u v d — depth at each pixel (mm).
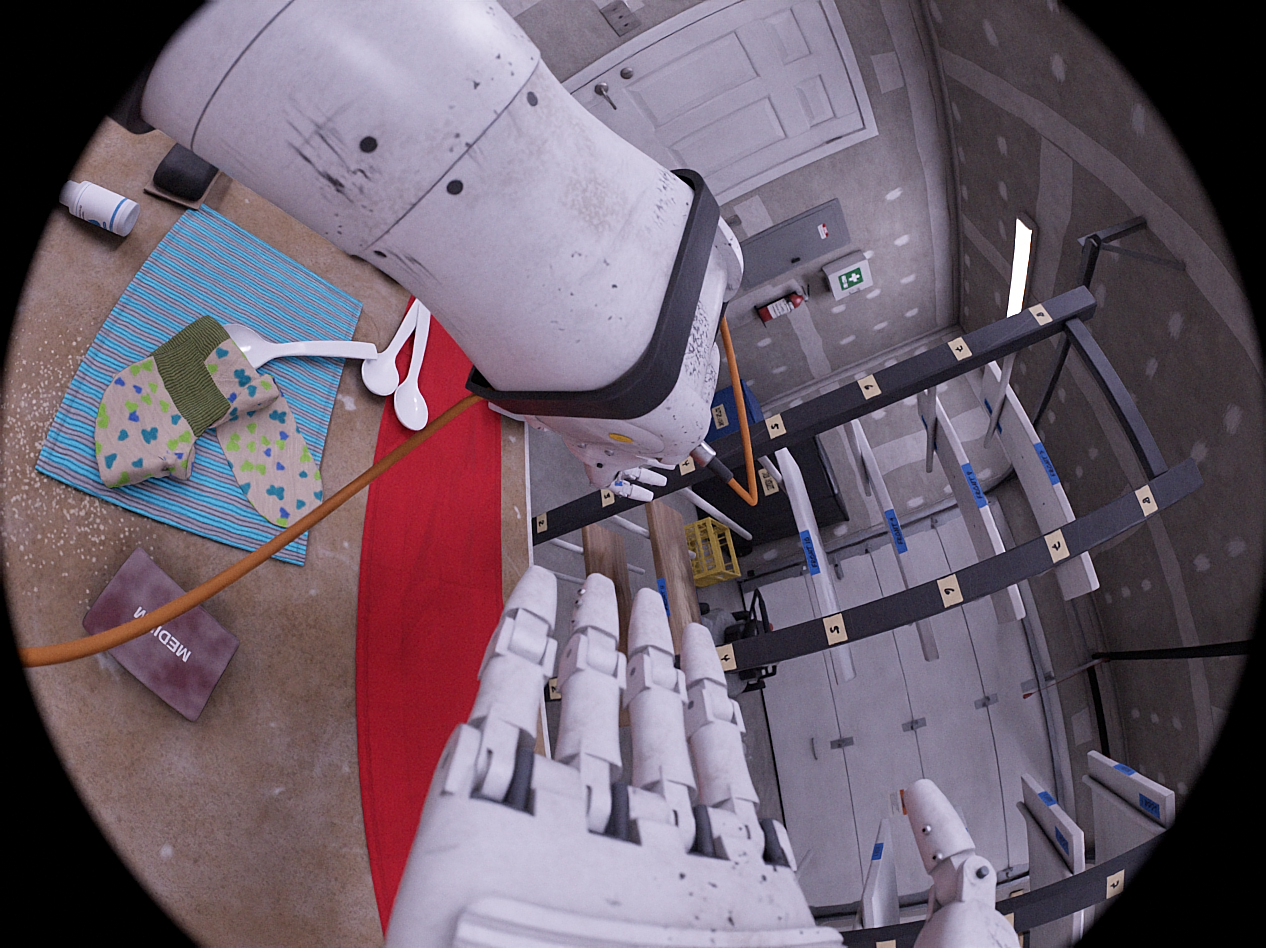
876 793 2490
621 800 74
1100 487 1802
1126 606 1656
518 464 610
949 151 1923
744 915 55
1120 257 1016
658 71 1607
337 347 385
